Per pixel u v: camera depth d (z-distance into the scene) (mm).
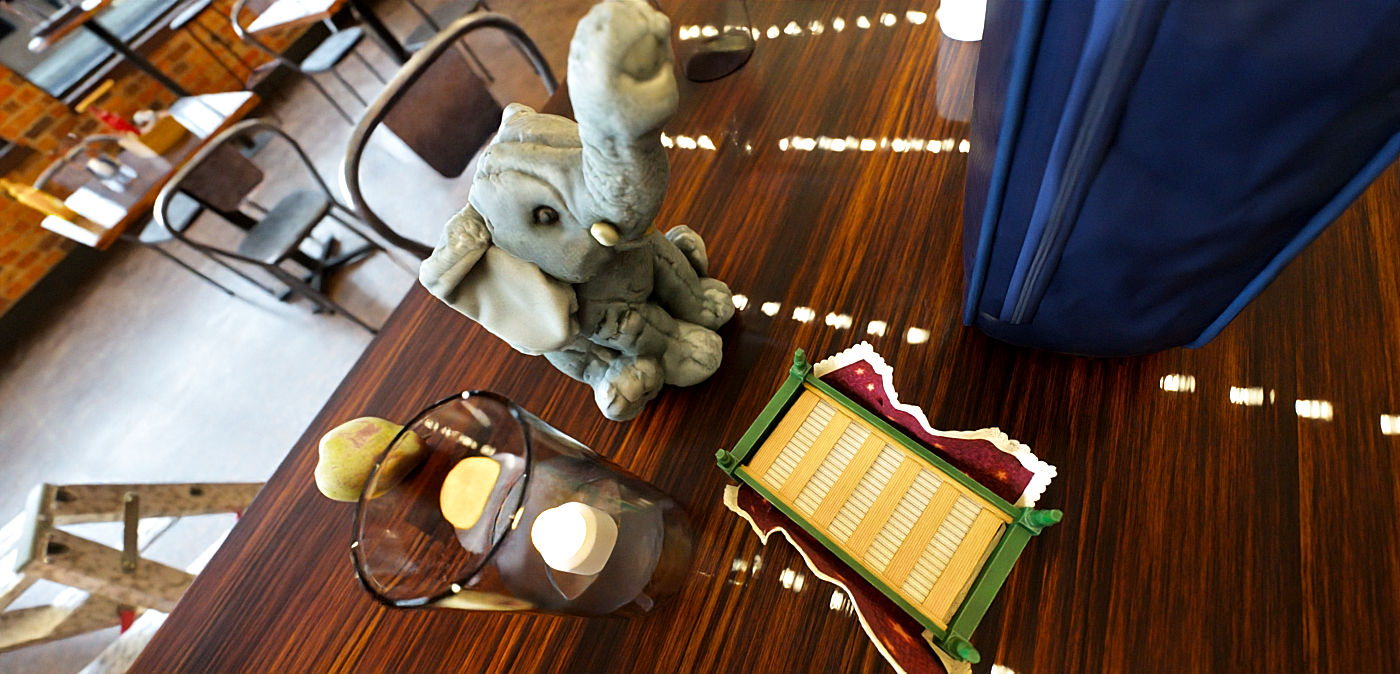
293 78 4561
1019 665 257
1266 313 296
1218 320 251
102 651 1775
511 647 351
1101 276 234
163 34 3933
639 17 180
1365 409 260
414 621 387
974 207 274
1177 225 198
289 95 4341
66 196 3701
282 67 4600
